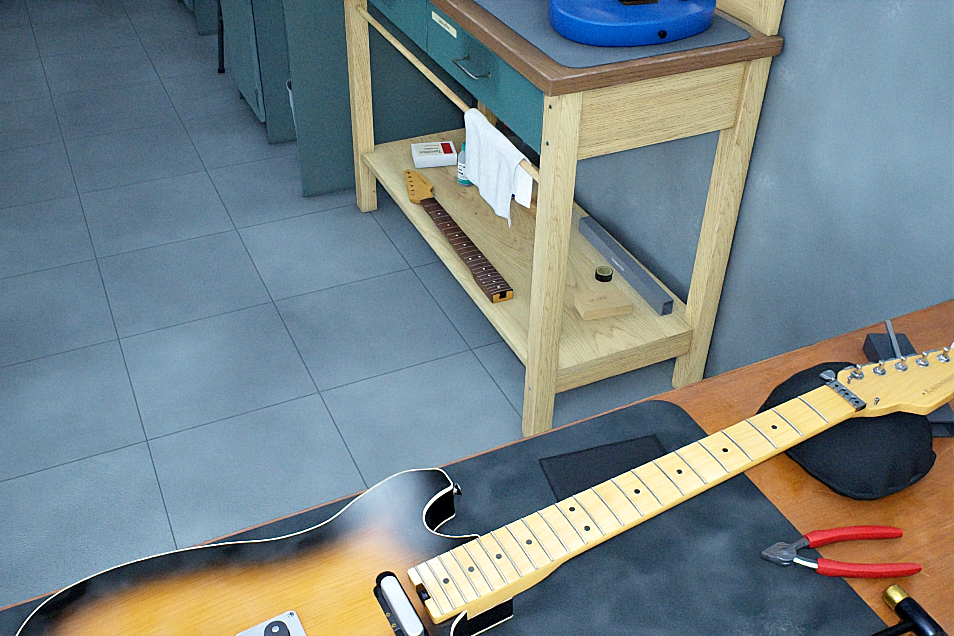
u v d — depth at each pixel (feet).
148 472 6.695
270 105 10.467
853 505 3.265
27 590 5.887
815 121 5.654
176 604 2.669
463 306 8.339
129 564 2.782
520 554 2.719
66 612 2.663
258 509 6.444
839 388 3.196
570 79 5.190
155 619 2.634
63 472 6.679
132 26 13.544
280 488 6.599
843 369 3.388
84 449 6.862
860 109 5.317
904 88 5.010
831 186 5.666
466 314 8.246
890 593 2.906
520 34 5.640
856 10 5.172
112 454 6.827
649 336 6.982
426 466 6.794
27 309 8.181
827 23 5.382
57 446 6.880
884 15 5.011
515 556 2.714
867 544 3.130
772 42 5.674
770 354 6.589
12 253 8.864
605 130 5.636
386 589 2.658
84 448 6.870
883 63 5.094
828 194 5.705
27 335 7.896
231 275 8.648
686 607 2.908
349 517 2.886
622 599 2.926
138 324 8.044
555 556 2.713
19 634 2.614
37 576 5.972
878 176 5.318
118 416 7.143
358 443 6.965
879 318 5.576
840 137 5.505
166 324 8.051
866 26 5.137
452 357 7.775
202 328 8.017
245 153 10.538
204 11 13.206
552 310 6.249
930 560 3.082
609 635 2.824
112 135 10.823
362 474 6.719
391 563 2.749
